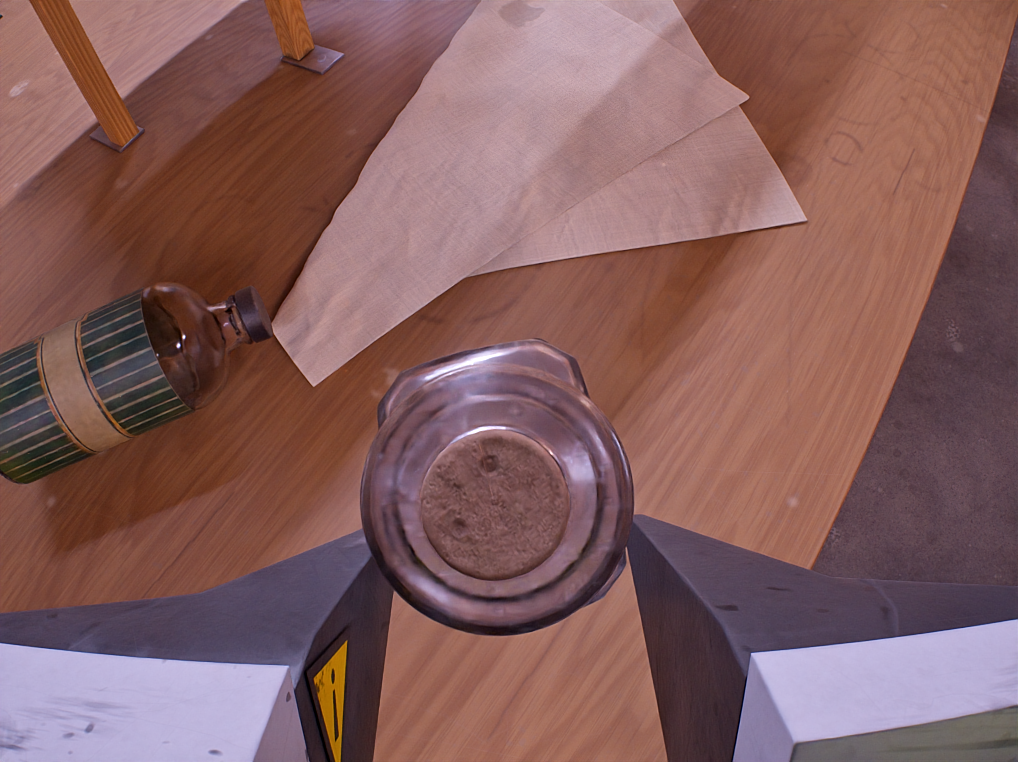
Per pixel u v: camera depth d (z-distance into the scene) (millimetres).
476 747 314
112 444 376
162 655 62
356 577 87
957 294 1457
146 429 379
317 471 387
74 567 367
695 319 418
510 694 325
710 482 369
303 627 68
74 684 53
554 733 315
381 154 487
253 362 425
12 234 504
